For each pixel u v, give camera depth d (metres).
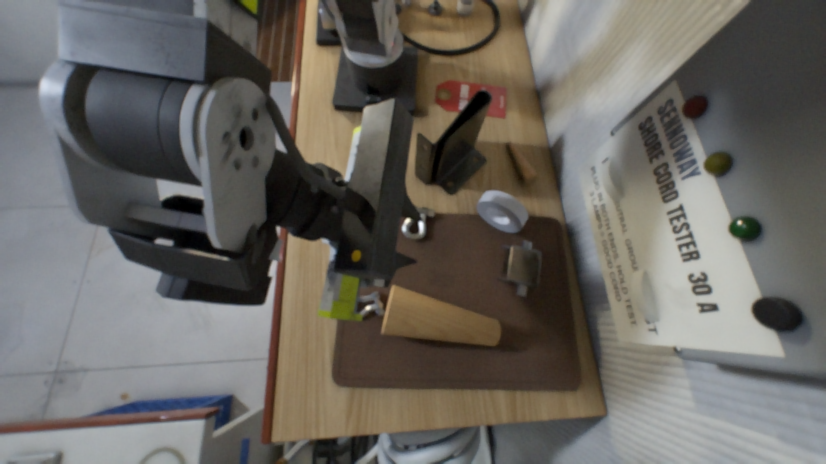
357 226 0.184
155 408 0.899
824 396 0.187
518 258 0.413
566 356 0.405
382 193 0.184
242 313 1.110
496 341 0.377
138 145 0.122
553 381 0.394
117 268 1.138
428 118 0.518
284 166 0.205
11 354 1.034
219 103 0.124
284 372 0.387
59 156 0.127
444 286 0.426
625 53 0.337
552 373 0.397
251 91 0.142
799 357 0.154
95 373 1.028
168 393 1.020
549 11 0.497
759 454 0.223
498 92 0.541
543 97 0.529
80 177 0.135
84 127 0.127
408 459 0.438
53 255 1.142
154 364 1.045
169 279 0.162
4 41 1.171
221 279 0.156
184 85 0.120
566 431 0.497
